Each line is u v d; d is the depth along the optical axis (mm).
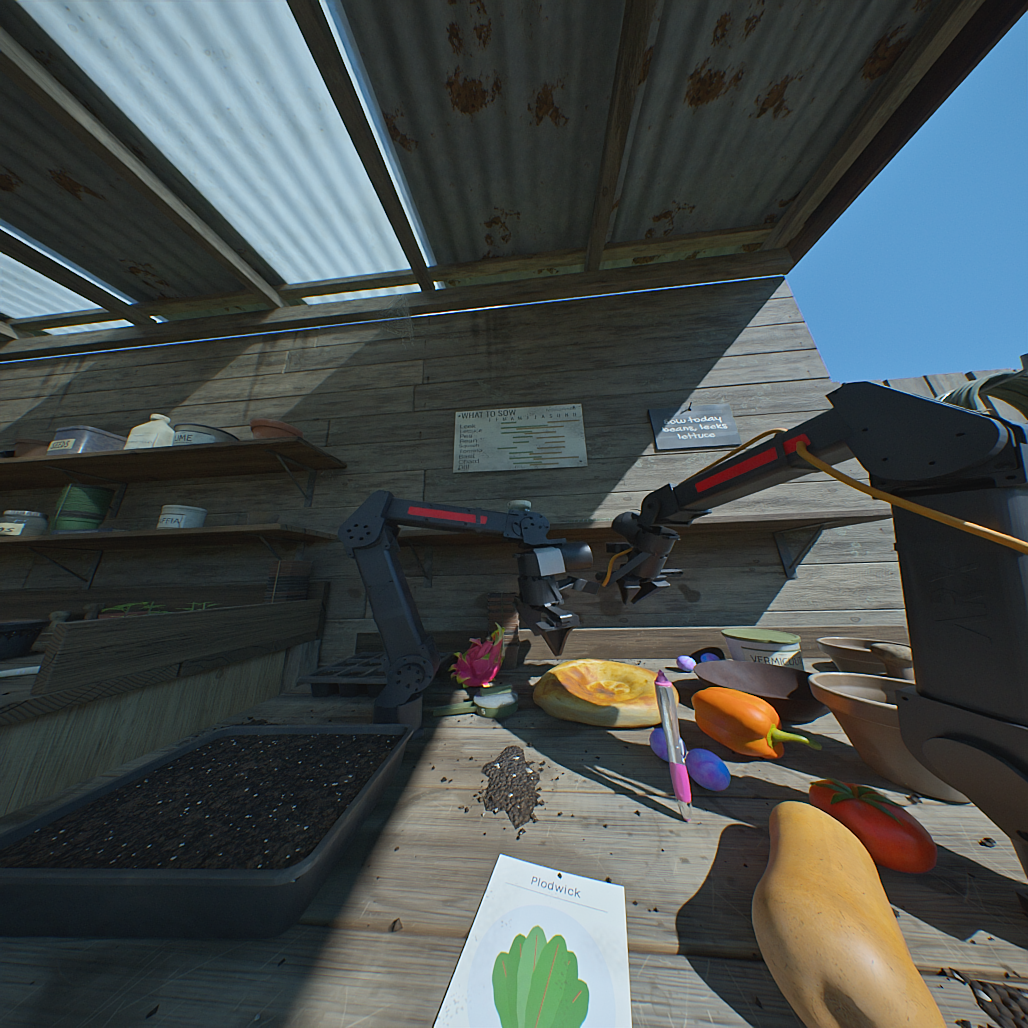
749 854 203
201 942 161
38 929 164
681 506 393
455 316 1096
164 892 163
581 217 951
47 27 578
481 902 178
